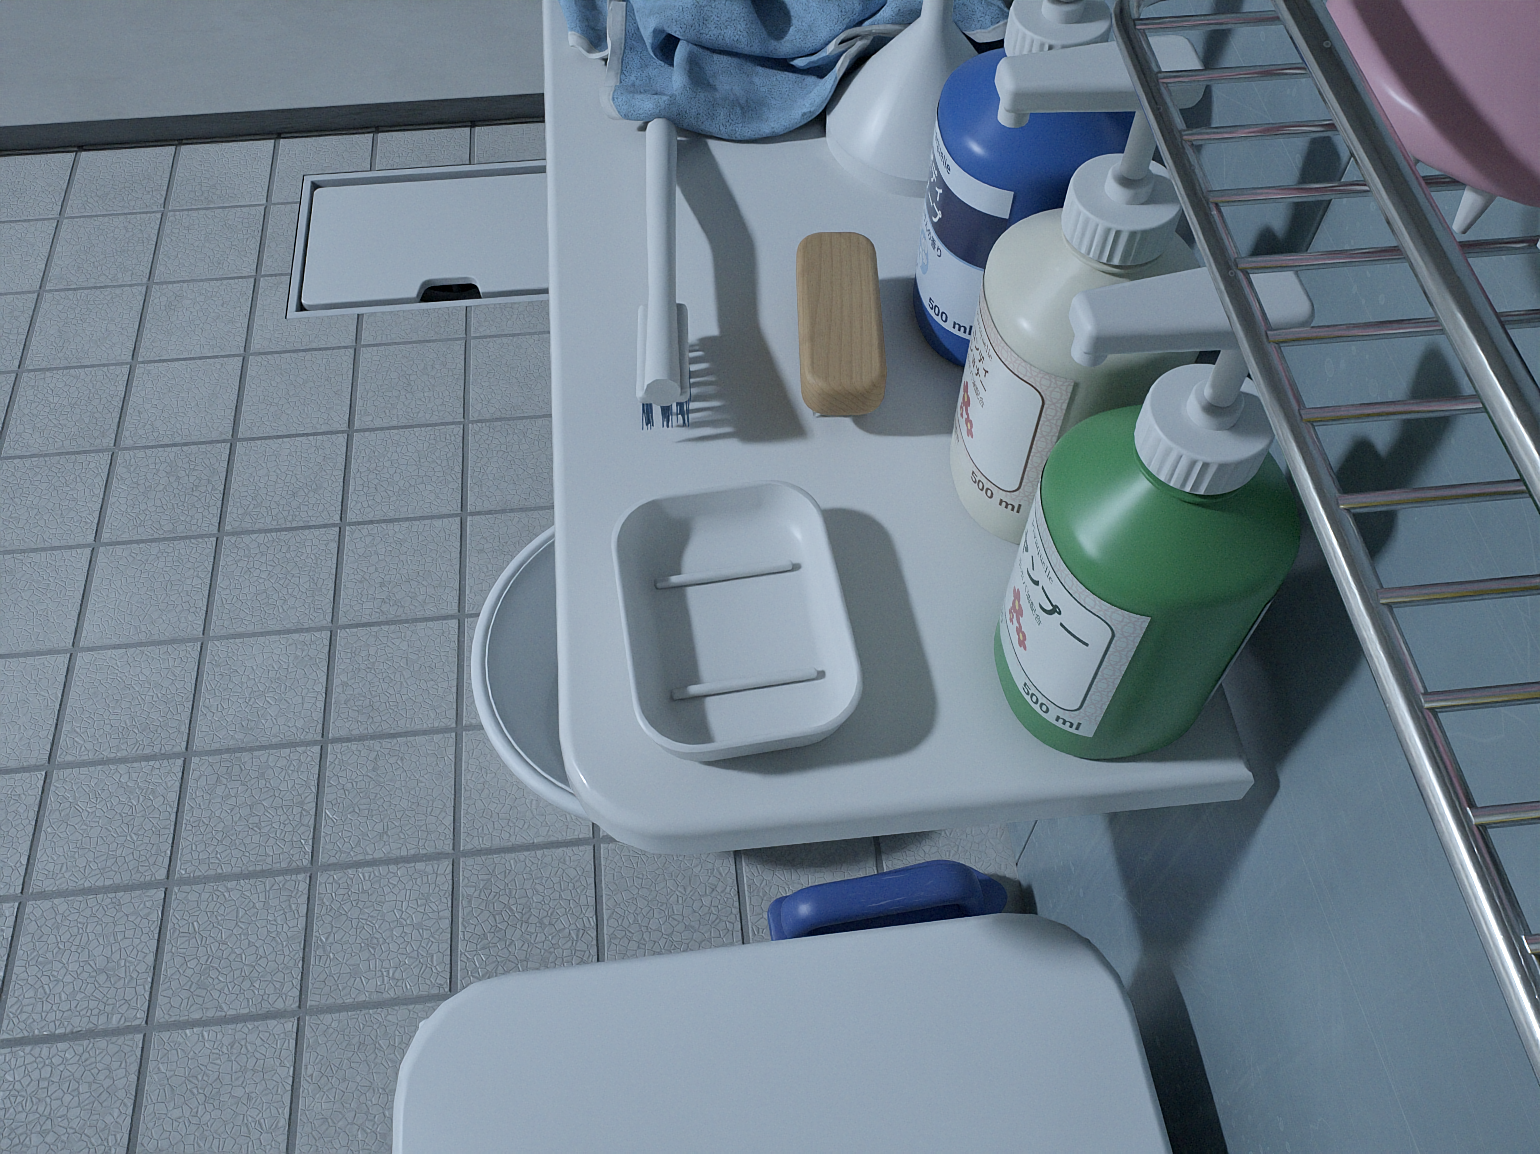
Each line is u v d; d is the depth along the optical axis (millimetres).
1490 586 186
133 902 913
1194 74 248
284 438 1138
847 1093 565
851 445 567
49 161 1329
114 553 1071
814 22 684
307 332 1205
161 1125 834
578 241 633
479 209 1298
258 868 927
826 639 506
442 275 1248
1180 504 388
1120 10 261
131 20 1208
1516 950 159
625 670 506
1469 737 370
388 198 1305
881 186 653
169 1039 863
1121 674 428
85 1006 874
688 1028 579
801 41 684
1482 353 153
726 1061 572
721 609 516
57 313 1215
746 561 529
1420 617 390
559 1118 559
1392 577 404
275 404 1158
